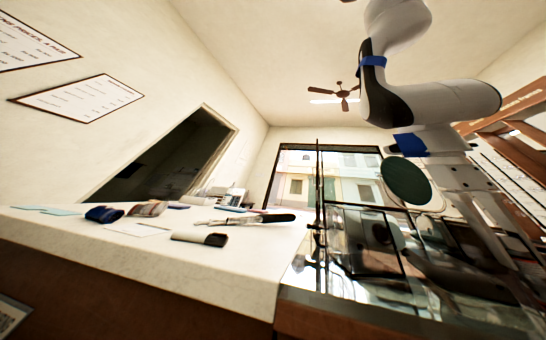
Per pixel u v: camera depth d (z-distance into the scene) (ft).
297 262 0.660
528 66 4.700
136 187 9.757
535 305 1.724
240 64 7.011
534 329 3.768
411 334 0.325
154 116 4.225
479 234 0.529
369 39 0.825
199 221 0.951
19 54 2.352
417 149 0.726
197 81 5.764
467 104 0.540
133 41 3.837
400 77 6.794
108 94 3.312
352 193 30.957
